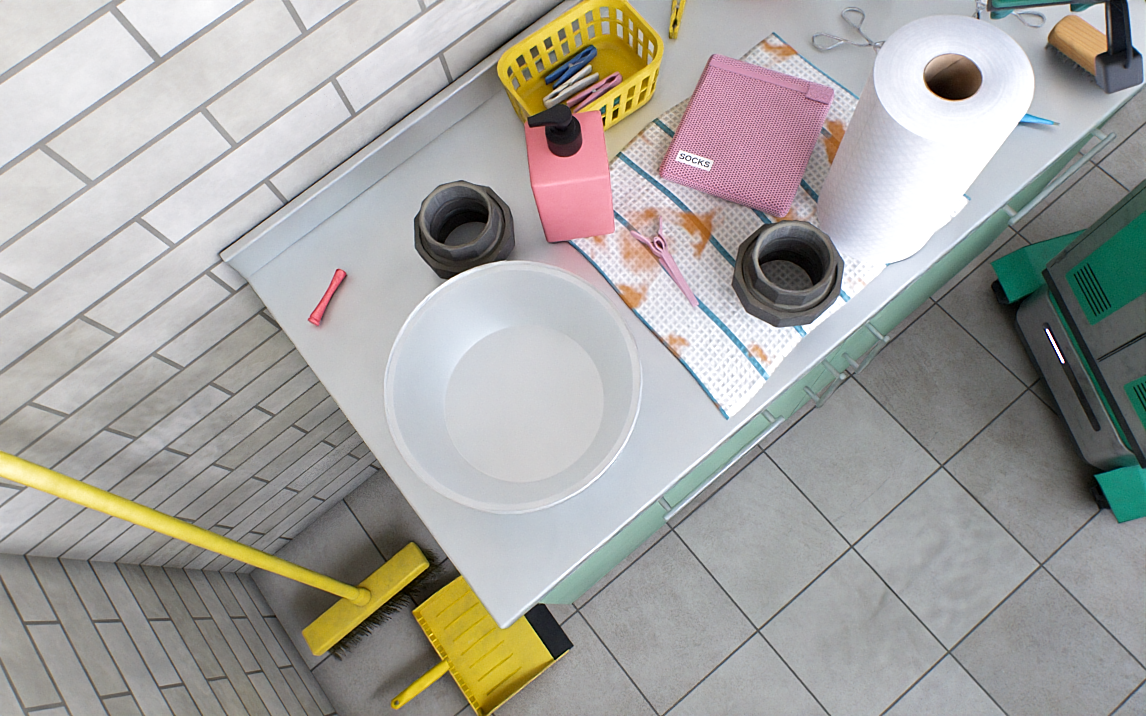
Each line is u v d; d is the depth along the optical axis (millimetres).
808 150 868
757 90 896
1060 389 1516
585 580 1290
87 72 621
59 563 1123
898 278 837
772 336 828
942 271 1317
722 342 832
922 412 1639
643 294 857
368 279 898
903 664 1498
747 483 1629
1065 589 1511
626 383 764
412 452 751
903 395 1653
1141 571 1507
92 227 736
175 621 1285
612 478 802
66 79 614
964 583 1531
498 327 857
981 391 1640
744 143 877
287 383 1183
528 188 914
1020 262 1576
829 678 1503
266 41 707
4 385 813
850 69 921
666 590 1580
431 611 1609
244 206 845
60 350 828
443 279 889
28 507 995
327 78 786
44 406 876
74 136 655
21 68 586
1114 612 1490
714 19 961
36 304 761
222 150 768
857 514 1590
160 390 992
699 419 812
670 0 975
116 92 650
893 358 1679
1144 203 1169
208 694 1220
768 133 877
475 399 837
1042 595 1511
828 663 1511
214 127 741
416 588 1629
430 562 1585
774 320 784
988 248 1734
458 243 901
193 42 661
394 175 937
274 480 1408
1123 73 564
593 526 789
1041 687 1464
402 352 783
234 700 1273
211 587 1478
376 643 1604
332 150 869
